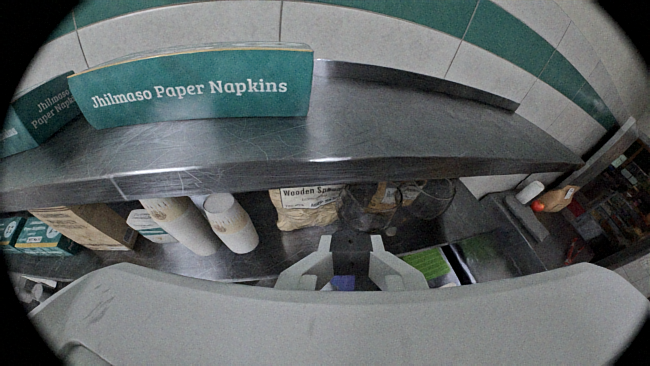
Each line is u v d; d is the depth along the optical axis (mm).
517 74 323
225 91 120
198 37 184
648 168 3068
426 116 203
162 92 106
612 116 539
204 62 99
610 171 4685
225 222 261
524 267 634
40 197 67
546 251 606
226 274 317
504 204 779
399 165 137
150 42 163
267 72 116
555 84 353
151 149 102
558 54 270
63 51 102
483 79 330
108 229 244
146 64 86
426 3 196
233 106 132
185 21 159
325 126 146
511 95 376
